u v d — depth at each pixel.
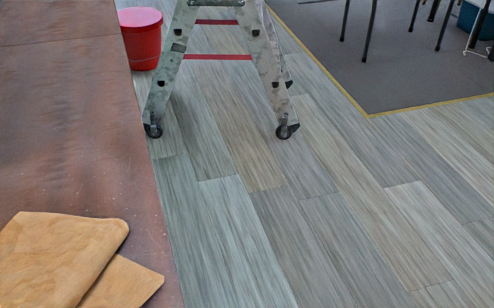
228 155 2.016
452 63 2.703
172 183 1.872
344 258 1.584
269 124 2.202
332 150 2.050
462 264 1.571
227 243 1.631
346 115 2.269
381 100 2.380
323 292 1.478
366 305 1.443
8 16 0.915
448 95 2.424
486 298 1.470
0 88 0.703
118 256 0.456
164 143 2.078
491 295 1.479
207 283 1.500
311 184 1.875
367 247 1.623
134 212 0.504
